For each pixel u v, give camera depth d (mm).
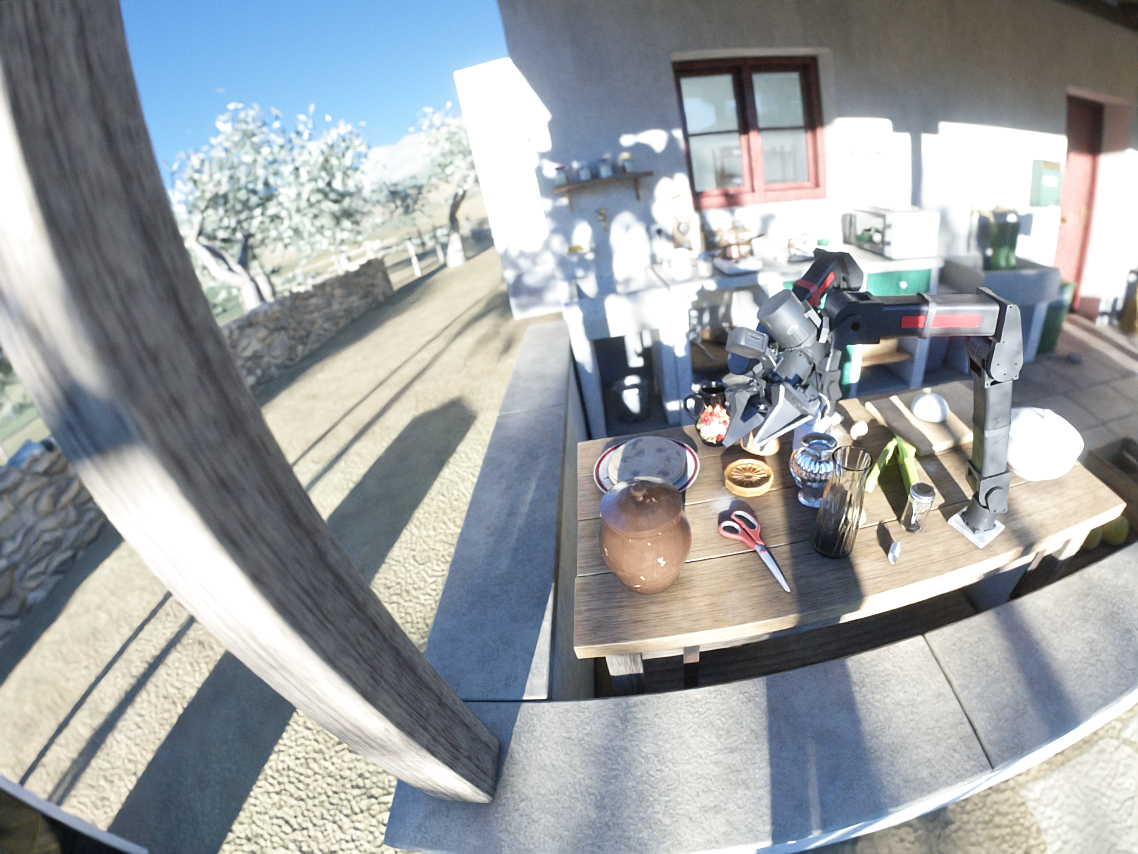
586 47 1923
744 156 2393
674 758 586
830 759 514
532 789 578
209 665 1506
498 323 5301
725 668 1096
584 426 2417
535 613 906
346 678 343
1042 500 616
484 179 4456
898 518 713
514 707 718
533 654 816
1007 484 539
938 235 2319
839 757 511
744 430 604
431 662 829
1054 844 449
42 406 181
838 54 1821
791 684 645
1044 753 542
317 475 2885
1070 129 1961
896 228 1799
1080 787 520
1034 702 440
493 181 4468
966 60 1684
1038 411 666
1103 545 745
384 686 397
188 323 242
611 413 2697
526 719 694
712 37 1856
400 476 2668
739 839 451
